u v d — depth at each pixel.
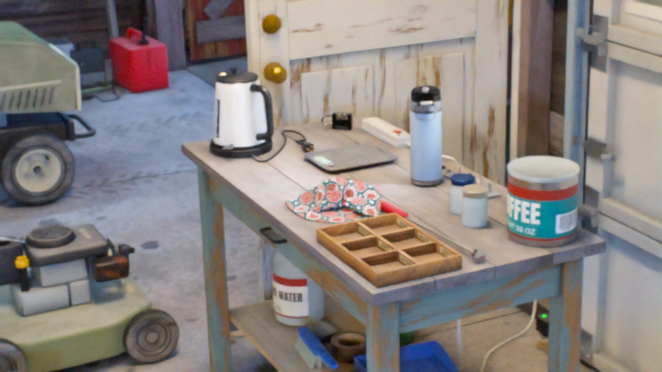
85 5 7.863
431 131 3.108
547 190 2.714
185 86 7.314
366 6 3.812
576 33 3.583
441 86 4.015
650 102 3.450
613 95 3.578
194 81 7.421
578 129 3.714
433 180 3.153
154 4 7.525
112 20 7.668
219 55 7.838
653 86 3.427
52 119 5.683
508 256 2.718
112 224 5.176
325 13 3.762
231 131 3.416
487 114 4.114
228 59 7.938
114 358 4.022
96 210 5.342
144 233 5.069
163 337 3.985
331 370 3.356
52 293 3.970
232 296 4.456
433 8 3.911
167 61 7.650
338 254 2.725
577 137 3.724
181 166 5.884
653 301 3.588
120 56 7.240
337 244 2.724
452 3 3.934
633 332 3.700
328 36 3.789
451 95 4.041
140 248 4.915
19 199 5.353
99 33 7.957
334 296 2.849
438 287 2.619
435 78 3.997
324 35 3.783
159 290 4.523
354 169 3.312
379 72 3.915
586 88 3.741
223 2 7.727
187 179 5.703
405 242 2.795
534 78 4.023
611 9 3.485
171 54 7.648
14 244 3.979
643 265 3.602
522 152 4.109
